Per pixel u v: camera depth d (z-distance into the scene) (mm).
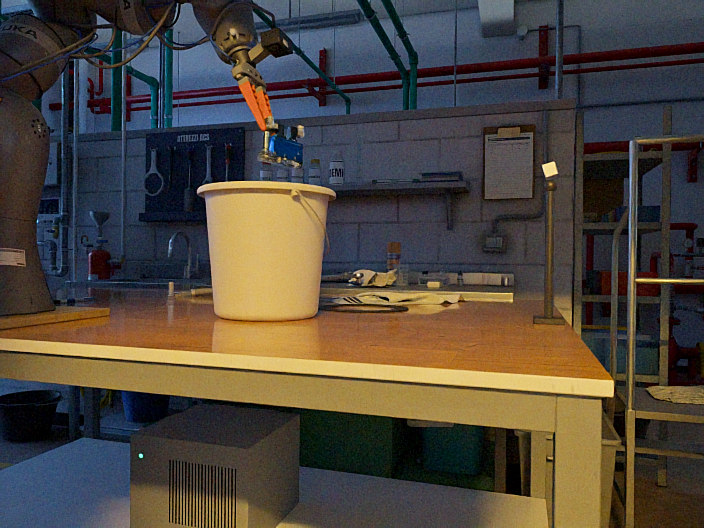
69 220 3238
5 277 1008
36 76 1140
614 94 5127
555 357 711
